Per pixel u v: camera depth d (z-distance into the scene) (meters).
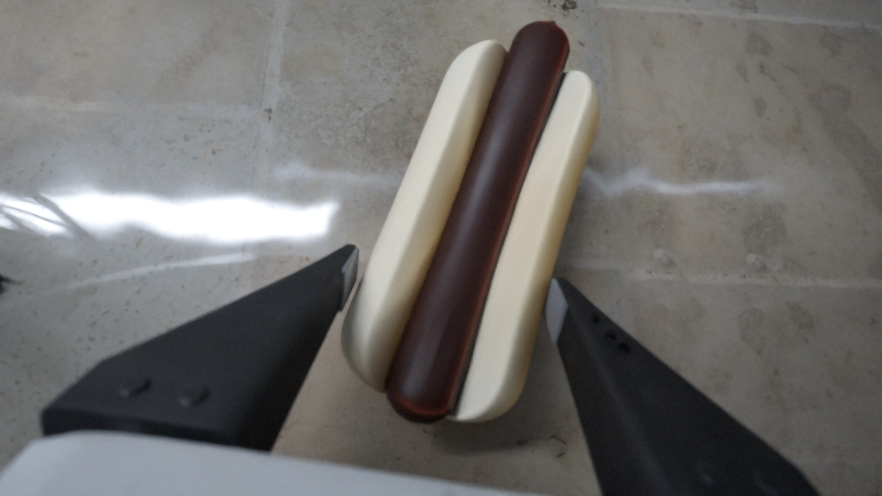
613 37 0.225
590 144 0.166
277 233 0.184
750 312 0.193
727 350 0.188
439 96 0.166
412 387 0.127
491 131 0.161
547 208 0.153
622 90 0.217
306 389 0.170
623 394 0.095
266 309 0.104
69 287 0.172
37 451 0.059
